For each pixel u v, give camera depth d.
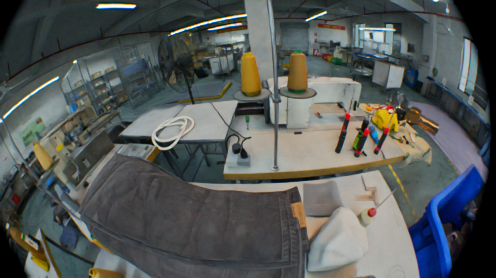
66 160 0.443
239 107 0.955
